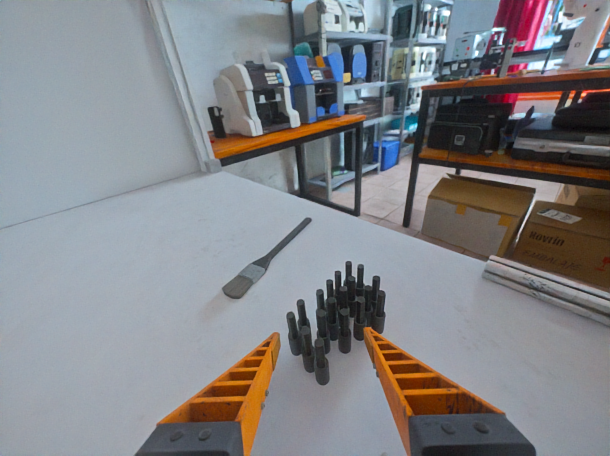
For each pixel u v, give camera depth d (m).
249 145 1.044
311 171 2.430
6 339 0.244
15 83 0.453
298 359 0.197
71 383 0.198
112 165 0.593
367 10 2.236
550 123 1.155
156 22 0.542
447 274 0.263
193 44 1.385
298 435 0.154
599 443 0.137
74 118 0.522
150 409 0.175
